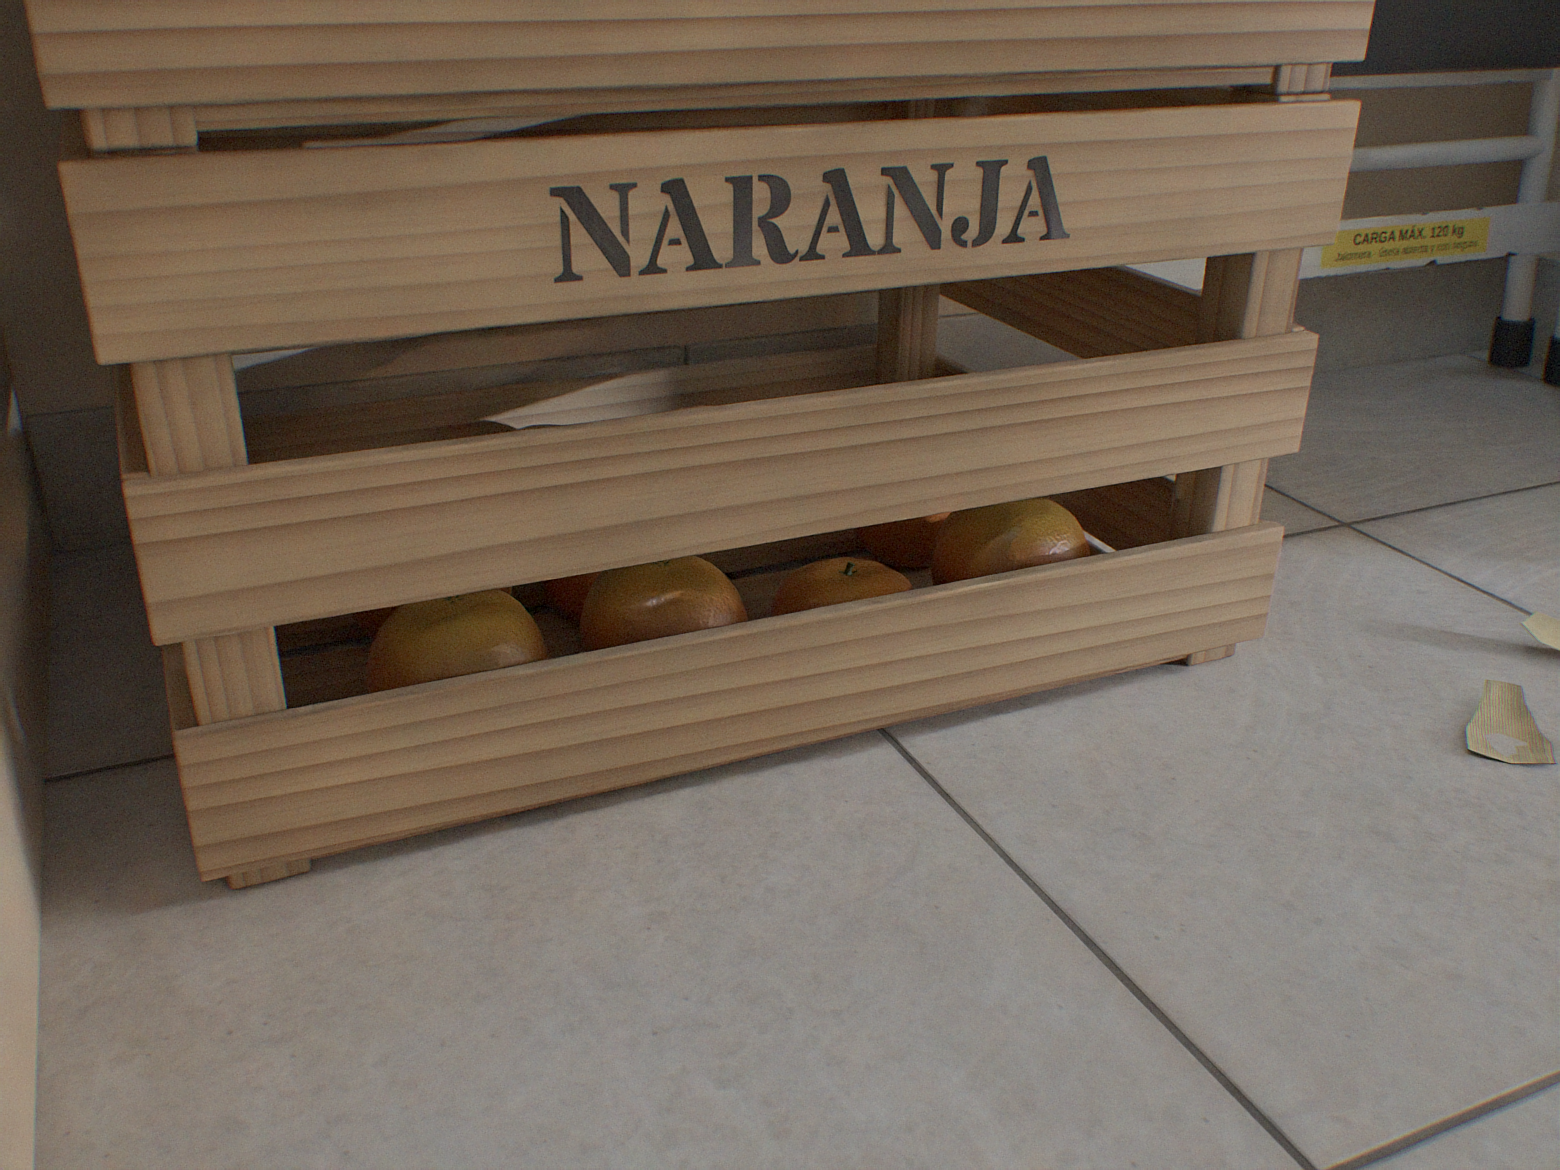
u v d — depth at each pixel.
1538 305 1.110
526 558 0.479
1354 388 1.042
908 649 0.565
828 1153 0.392
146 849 0.513
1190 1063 0.425
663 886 0.498
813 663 0.548
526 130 0.738
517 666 0.501
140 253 0.393
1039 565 0.607
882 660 0.562
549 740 0.512
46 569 0.701
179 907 0.484
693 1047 0.428
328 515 0.445
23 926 0.437
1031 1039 0.433
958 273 0.505
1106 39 0.492
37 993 0.441
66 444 0.725
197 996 0.445
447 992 0.448
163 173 0.387
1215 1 0.506
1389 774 0.571
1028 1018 0.441
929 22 0.461
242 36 0.378
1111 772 0.569
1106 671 0.617
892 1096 0.411
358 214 0.413
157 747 0.576
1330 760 0.580
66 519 0.739
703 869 0.508
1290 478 0.872
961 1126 0.402
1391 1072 0.423
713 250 0.463
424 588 0.468
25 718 0.527
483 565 0.474
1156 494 0.694
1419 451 0.920
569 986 0.451
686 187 0.450
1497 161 1.073
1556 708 0.621
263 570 0.443
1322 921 0.486
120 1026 0.432
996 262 0.510
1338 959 0.469
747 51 0.439
